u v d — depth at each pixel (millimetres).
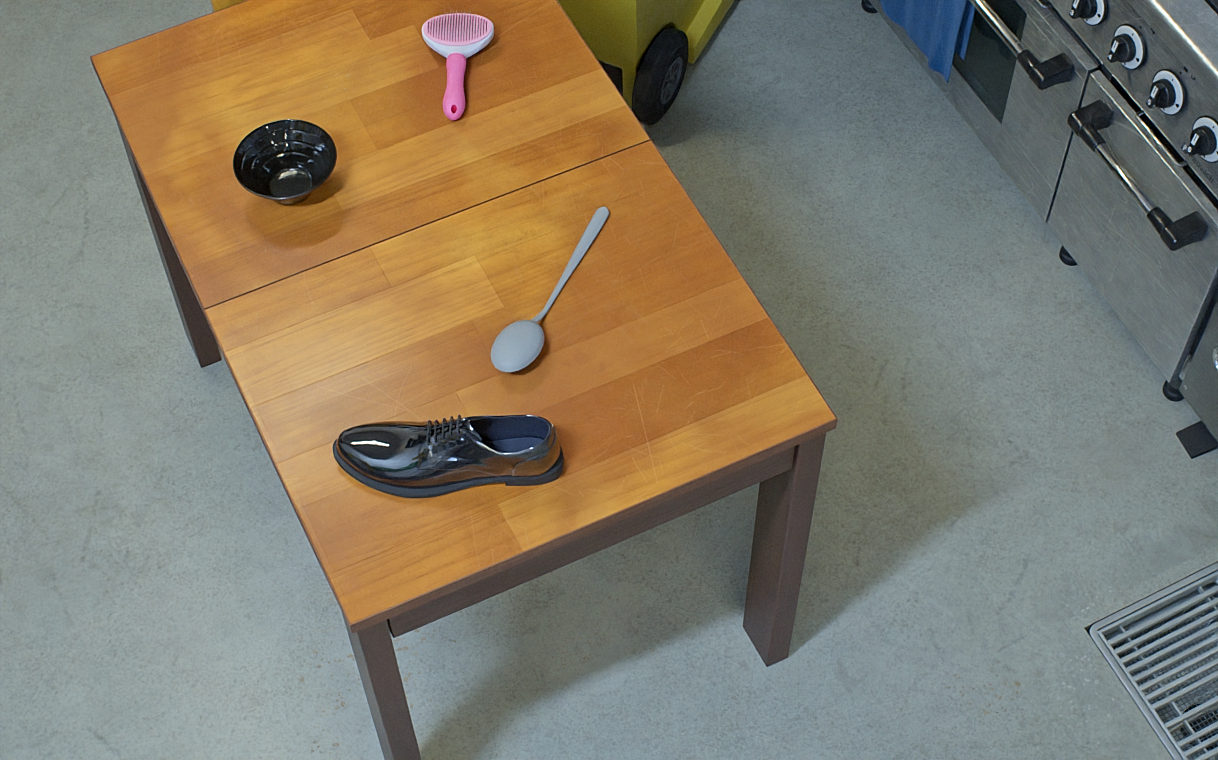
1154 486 3394
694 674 3207
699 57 3976
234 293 2706
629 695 3188
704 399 2596
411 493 2510
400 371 2628
